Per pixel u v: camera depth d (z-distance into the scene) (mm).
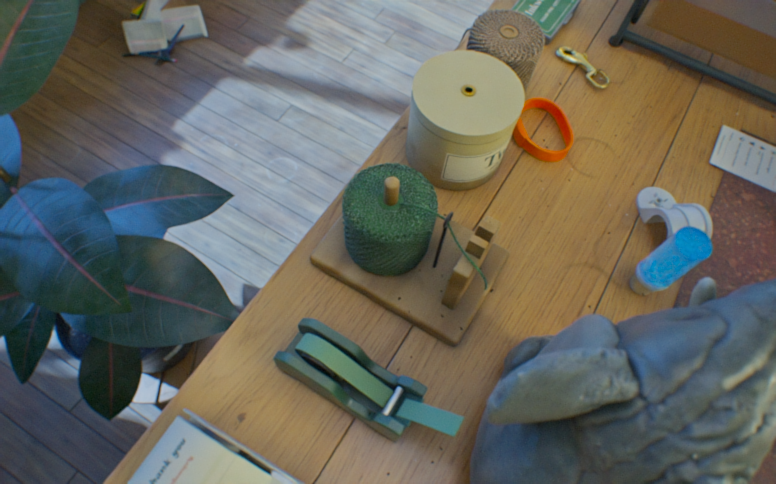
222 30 1884
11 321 822
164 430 432
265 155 1648
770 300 282
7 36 677
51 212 676
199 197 962
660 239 542
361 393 443
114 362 983
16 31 681
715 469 251
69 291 640
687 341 268
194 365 1250
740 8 547
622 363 272
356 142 1691
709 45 608
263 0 1968
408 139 545
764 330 269
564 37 672
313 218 1555
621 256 531
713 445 250
